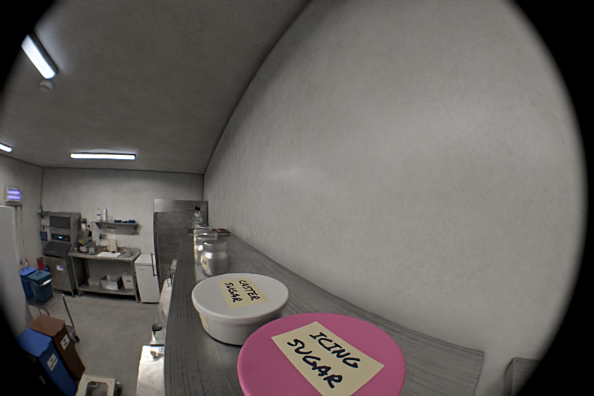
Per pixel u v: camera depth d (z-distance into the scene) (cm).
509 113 6.1
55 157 121.4
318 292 27.8
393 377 5.7
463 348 7.6
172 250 198.4
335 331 11.7
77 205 204.3
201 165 278.9
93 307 150.0
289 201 41.3
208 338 14.5
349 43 23.9
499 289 6.8
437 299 12.6
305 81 36.8
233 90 88.5
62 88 34.7
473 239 10.4
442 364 7.2
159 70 60.0
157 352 69.6
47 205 152.0
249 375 7.1
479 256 9.6
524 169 5.6
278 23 44.5
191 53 54.8
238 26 44.7
